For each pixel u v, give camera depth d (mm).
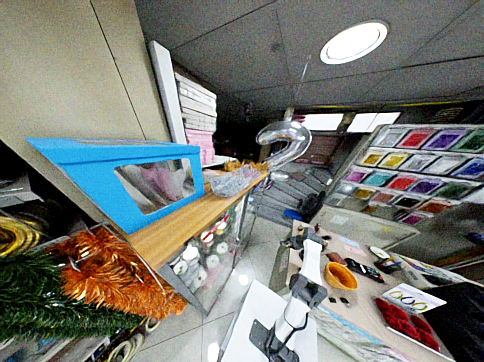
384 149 997
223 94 1106
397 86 759
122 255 367
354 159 1214
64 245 295
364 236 1469
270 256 1456
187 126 521
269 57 584
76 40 239
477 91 747
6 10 183
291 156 775
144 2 380
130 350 660
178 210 340
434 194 986
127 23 285
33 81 219
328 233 1020
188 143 563
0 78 196
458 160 843
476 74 598
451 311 481
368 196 1224
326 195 1539
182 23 441
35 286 247
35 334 307
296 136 691
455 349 440
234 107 1540
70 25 228
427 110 1436
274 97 1095
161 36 506
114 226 266
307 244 498
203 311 700
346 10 360
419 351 446
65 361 504
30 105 224
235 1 358
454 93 796
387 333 485
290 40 479
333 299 572
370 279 682
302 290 391
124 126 348
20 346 407
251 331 456
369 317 527
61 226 416
